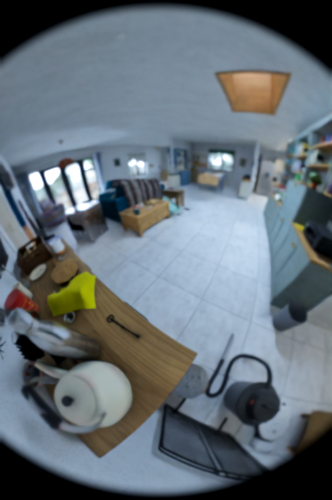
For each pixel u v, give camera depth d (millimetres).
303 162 933
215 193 4615
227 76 560
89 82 483
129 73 493
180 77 600
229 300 1152
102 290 491
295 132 1030
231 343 780
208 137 3814
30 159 2054
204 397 489
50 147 2030
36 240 743
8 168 1354
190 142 5272
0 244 381
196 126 2585
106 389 140
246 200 3946
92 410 87
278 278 1020
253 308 1020
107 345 313
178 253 1823
